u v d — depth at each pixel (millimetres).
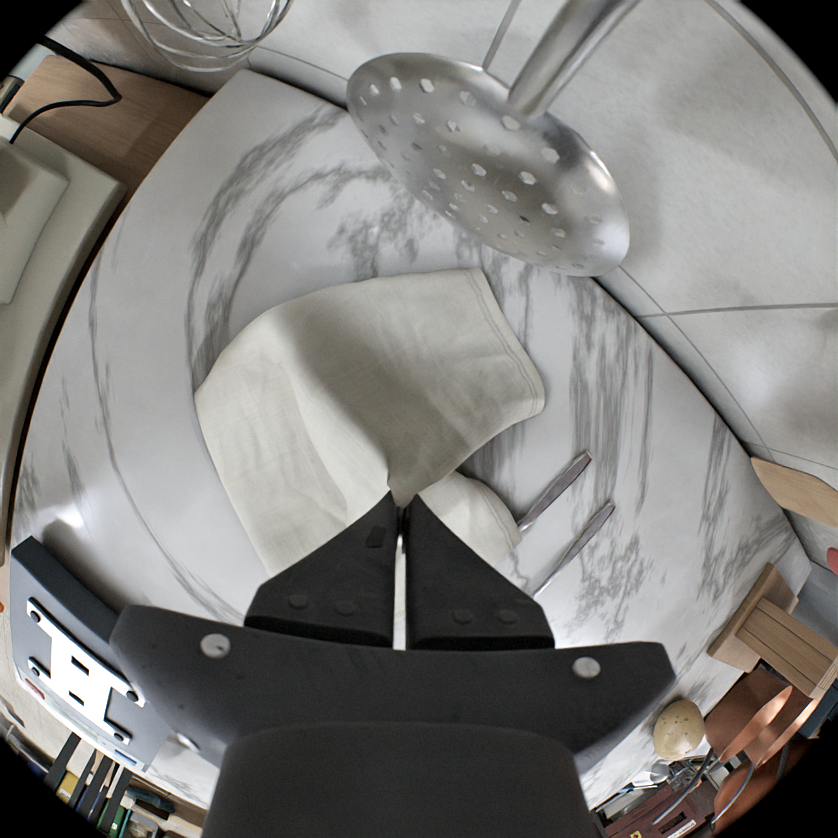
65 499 194
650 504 234
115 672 175
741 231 101
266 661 60
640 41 61
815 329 101
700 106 69
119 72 214
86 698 172
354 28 116
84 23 123
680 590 250
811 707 318
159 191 178
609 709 53
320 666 62
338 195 191
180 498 203
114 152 233
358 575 95
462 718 53
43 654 170
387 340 190
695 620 260
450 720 53
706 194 100
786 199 70
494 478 219
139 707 182
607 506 228
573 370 216
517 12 76
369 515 128
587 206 86
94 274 180
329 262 195
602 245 101
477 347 204
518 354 208
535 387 207
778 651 198
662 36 54
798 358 124
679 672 270
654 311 204
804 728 363
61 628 167
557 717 53
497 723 52
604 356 216
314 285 196
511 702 57
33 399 254
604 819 1657
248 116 177
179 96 233
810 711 313
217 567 210
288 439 202
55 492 193
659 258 157
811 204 62
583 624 242
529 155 79
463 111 77
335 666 62
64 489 193
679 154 94
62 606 167
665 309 192
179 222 183
